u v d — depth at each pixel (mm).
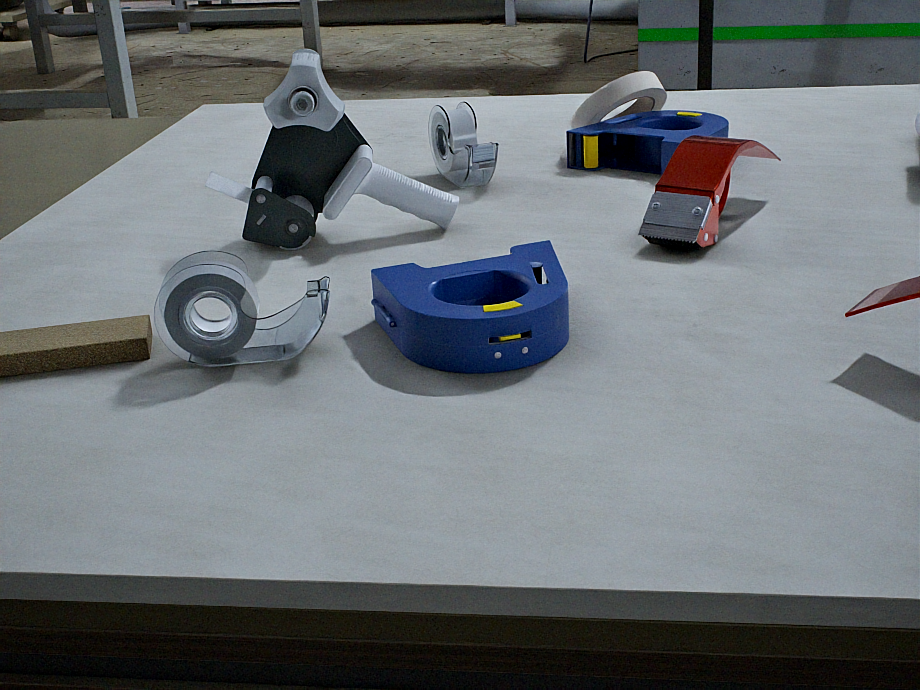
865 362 847
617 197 1248
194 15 4453
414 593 631
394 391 846
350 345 926
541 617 626
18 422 833
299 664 663
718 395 812
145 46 5178
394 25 5333
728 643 617
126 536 688
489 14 5216
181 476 749
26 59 5032
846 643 607
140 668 679
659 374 847
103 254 1168
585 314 958
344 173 1146
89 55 5037
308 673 665
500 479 724
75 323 951
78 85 4409
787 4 3314
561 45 4613
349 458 759
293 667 665
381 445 772
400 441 776
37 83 4494
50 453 788
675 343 896
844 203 1187
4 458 785
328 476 739
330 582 635
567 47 4576
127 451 784
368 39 5018
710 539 652
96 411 843
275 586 640
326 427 800
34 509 722
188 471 755
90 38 5488
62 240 1217
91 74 4609
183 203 1318
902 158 1324
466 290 938
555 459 743
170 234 1216
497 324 851
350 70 4384
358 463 752
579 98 1702
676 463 730
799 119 1515
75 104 3095
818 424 766
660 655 624
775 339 892
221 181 1150
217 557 662
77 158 1614
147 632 664
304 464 755
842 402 792
